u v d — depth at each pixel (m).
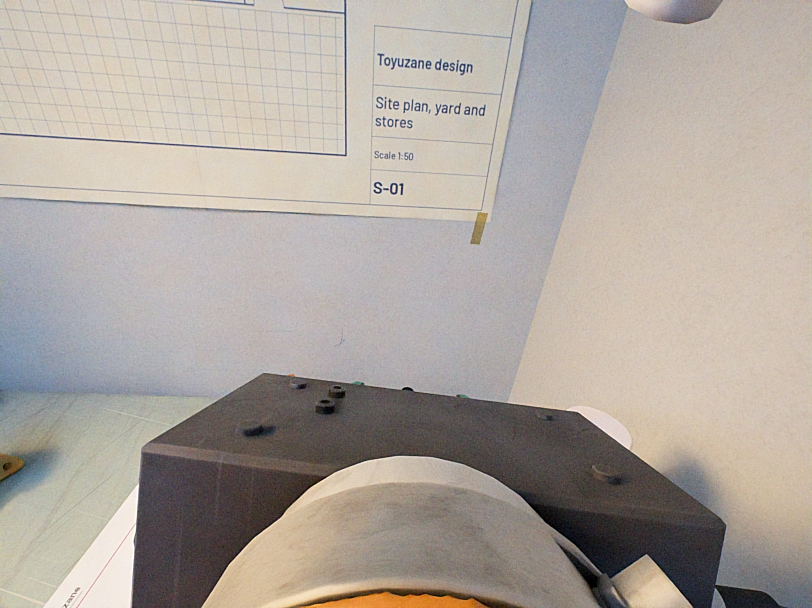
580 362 0.465
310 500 0.067
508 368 0.654
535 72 0.439
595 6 0.411
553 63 0.436
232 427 0.088
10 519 0.419
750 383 0.258
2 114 0.433
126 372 0.623
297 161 0.471
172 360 0.615
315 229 0.519
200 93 0.430
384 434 0.094
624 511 0.072
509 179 0.497
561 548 0.052
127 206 0.493
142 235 0.513
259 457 0.075
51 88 0.422
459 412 0.117
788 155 0.242
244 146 0.460
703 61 0.311
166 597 0.077
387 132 0.460
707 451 0.287
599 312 0.432
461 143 0.471
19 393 0.600
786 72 0.246
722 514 0.273
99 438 0.532
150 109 0.436
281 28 0.405
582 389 0.457
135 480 0.476
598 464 0.087
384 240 0.531
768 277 0.250
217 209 0.500
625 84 0.409
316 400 0.113
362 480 0.065
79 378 0.625
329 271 0.550
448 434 0.099
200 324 0.585
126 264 0.532
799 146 0.236
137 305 0.564
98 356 0.605
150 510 0.076
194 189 0.482
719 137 0.292
